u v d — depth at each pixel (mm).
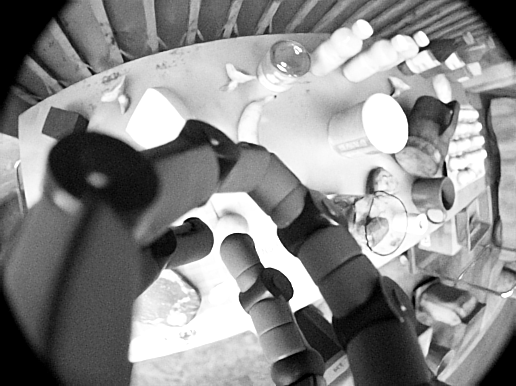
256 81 447
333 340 771
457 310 1228
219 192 66
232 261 99
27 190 314
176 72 402
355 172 516
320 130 489
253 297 91
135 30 460
